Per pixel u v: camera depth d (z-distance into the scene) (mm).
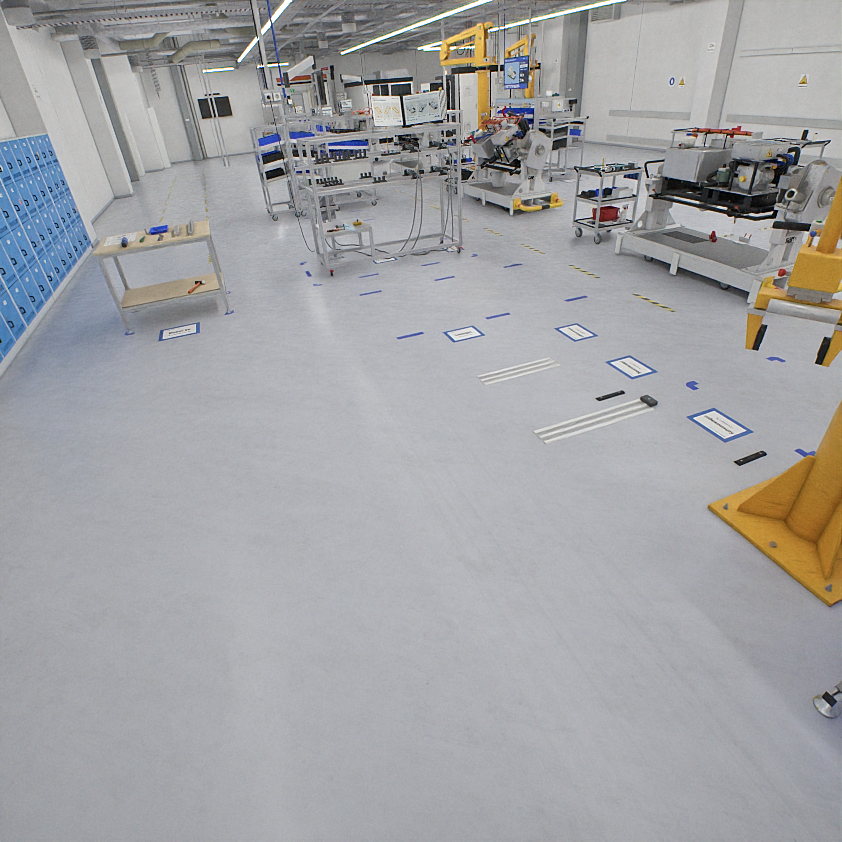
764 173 4254
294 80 20287
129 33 10916
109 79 16357
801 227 1923
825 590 1984
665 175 5011
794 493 2212
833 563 1995
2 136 6659
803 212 3958
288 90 10640
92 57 10478
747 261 4655
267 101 5100
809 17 9106
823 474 2041
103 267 4524
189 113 19656
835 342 1838
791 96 9860
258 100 20291
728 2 10059
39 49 9309
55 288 6033
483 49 11006
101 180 11999
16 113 7039
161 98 19059
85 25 10176
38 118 7168
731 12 10188
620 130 14455
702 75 11119
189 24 11189
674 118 12615
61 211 6960
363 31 14832
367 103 19325
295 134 8317
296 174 8950
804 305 1816
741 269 4458
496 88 16678
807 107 9640
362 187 5518
